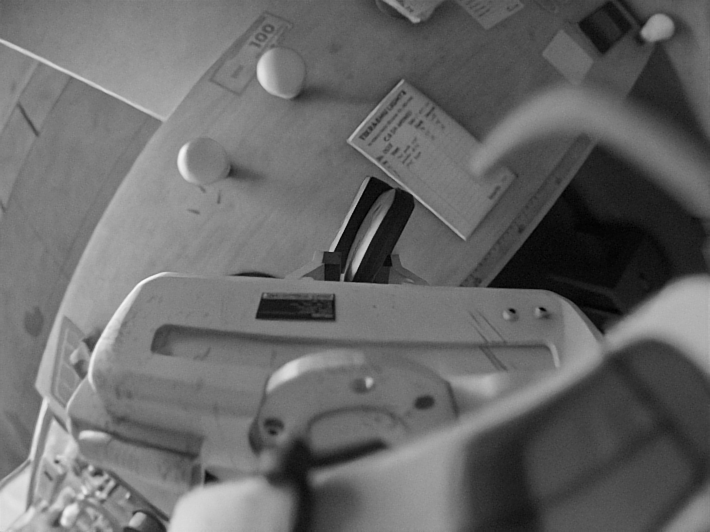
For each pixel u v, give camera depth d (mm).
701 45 314
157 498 501
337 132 426
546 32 407
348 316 120
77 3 277
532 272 1372
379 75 417
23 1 189
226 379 88
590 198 1146
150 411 79
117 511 1543
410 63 415
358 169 433
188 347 101
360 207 248
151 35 475
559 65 414
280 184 433
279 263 446
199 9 522
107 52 413
